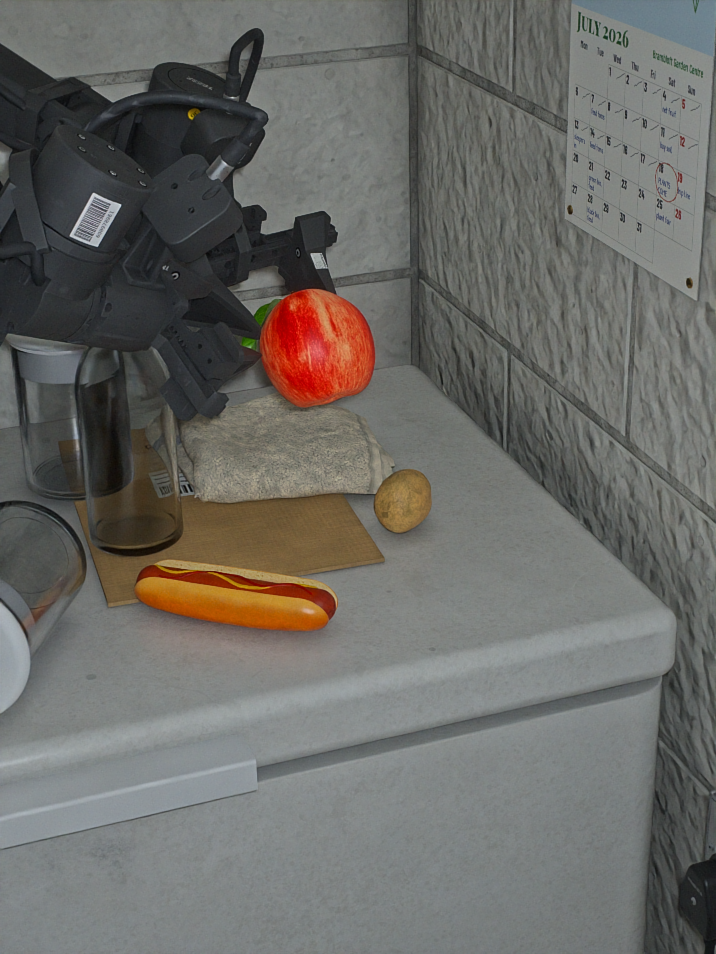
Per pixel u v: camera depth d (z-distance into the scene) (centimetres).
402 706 115.7
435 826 121.6
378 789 118.5
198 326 118.5
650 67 120.1
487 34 146.1
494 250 152.6
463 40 151.2
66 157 90.8
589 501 142.5
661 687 125.1
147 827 113.1
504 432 157.8
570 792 124.7
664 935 143.0
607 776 125.3
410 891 123.4
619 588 124.0
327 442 139.3
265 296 168.4
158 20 153.4
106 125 126.5
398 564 128.1
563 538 131.1
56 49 151.4
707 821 120.8
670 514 129.1
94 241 92.6
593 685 120.8
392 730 116.3
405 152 166.8
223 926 118.8
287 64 159.4
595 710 122.3
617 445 135.8
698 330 120.3
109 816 107.1
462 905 125.7
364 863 120.8
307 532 132.1
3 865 110.5
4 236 92.9
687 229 119.0
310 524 133.3
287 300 114.3
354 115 163.4
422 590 124.4
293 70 159.5
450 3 152.6
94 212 91.5
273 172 163.0
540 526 133.0
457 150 156.9
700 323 119.9
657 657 121.6
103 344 100.1
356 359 113.5
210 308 118.5
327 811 117.7
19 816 104.8
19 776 107.6
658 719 126.1
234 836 115.9
